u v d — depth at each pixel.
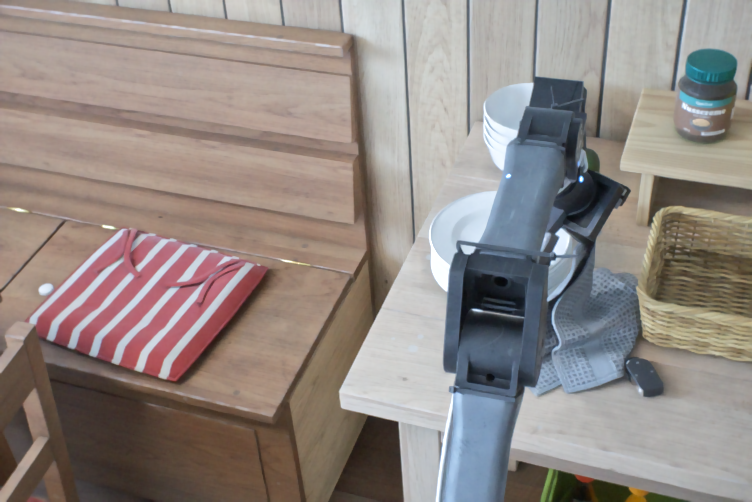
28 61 2.070
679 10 1.587
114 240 2.106
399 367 1.385
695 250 1.493
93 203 2.274
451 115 1.850
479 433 0.965
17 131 2.177
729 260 1.481
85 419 2.053
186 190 2.101
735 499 1.232
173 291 1.978
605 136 1.770
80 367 1.888
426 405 1.331
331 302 1.981
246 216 2.154
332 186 1.971
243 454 1.940
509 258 0.943
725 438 1.261
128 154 2.105
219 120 1.983
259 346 1.902
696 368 1.351
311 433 1.967
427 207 2.002
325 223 2.090
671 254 1.509
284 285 2.027
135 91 2.017
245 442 1.913
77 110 2.130
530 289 0.919
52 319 1.933
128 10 1.930
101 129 2.096
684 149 1.521
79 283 2.009
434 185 1.962
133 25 1.901
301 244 2.121
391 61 1.822
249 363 1.870
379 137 1.935
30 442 2.193
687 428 1.277
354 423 2.222
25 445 2.209
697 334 1.337
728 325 1.308
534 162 1.038
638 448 1.258
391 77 1.843
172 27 1.873
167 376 1.829
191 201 2.183
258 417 1.787
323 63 1.846
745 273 1.477
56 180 2.287
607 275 1.446
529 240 0.960
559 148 1.046
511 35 1.710
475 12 1.706
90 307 1.965
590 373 1.342
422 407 1.329
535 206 0.994
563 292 1.392
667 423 1.285
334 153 1.958
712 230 1.465
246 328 1.940
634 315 1.385
